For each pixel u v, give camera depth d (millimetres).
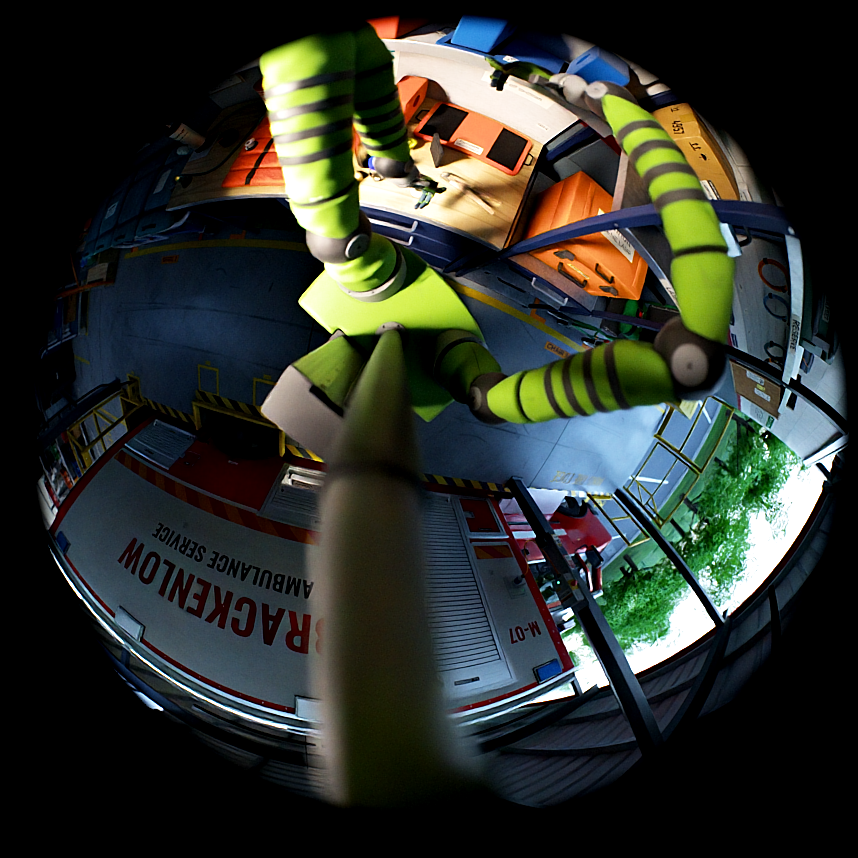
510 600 1380
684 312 133
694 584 1274
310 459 2047
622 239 515
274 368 1480
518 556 1822
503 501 2586
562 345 1806
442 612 1196
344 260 330
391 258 419
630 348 212
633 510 2738
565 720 1122
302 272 1219
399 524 70
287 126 63
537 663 893
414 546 67
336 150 125
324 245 282
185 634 318
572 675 771
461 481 2301
